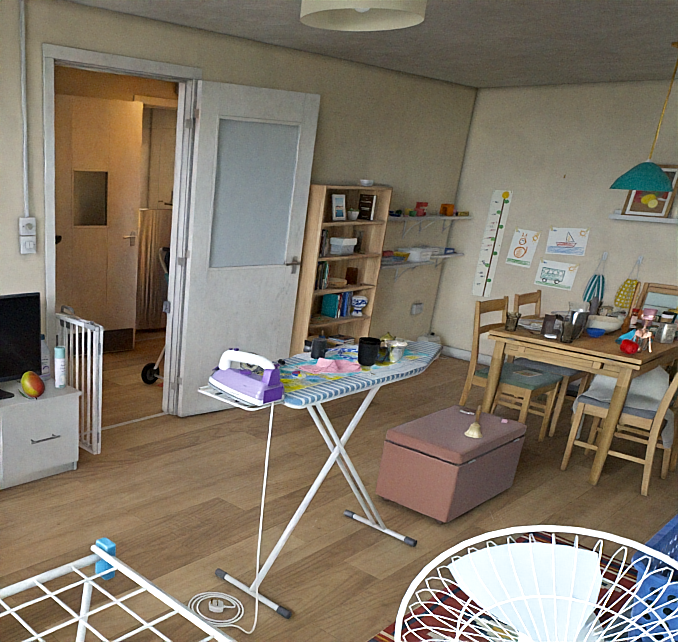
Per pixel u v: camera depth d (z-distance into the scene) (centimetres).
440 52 427.8
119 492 358.6
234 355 228.0
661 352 378.5
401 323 629.6
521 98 566.6
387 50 429.3
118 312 607.4
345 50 436.1
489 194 601.0
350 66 478.8
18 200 350.6
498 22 338.0
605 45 382.6
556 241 569.2
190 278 432.2
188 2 325.8
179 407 465.6
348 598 278.4
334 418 479.9
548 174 563.4
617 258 539.6
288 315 487.3
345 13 210.9
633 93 510.2
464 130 597.2
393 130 532.7
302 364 265.7
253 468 394.4
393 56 450.3
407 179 565.0
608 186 534.1
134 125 556.6
